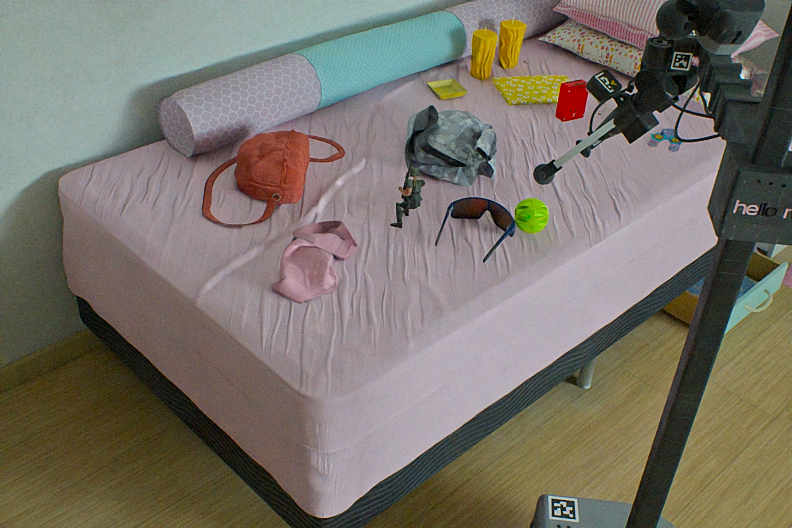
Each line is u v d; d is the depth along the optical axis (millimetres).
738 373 2486
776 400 2408
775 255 2964
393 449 1742
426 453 1868
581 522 1849
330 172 2127
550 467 2175
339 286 1778
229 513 2013
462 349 1751
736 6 1051
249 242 1878
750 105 1294
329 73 2312
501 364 1901
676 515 2080
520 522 2039
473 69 2580
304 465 1634
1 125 1949
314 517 1714
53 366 2340
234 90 2144
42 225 2137
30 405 2238
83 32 1983
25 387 2287
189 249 1849
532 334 1939
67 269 2148
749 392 2427
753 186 1067
